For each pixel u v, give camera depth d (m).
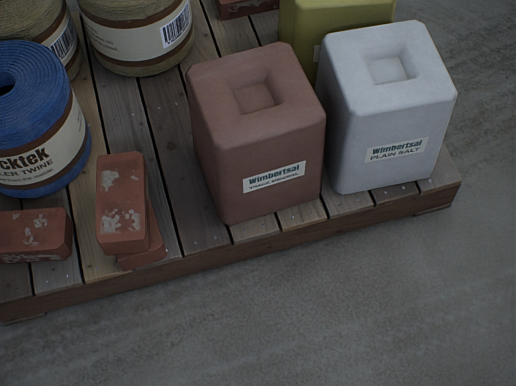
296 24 1.293
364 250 1.416
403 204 1.378
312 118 1.115
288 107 1.128
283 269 1.400
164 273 1.341
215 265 1.377
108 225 1.200
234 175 1.164
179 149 1.415
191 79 1.166
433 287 1.368
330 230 1.387
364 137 1.177
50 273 1.279
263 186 1.228
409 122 1.165
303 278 1.388
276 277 1.391
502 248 1.407
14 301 1.261
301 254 1.416
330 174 1.347
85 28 1.604
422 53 1.182
